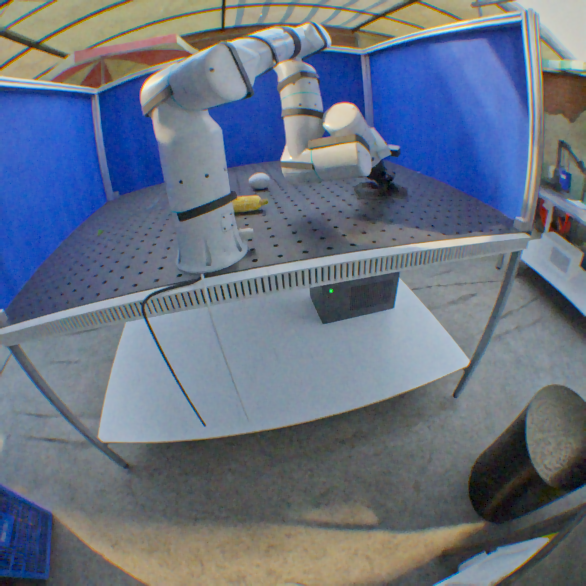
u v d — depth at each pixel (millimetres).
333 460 1030
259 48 352
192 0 1373
